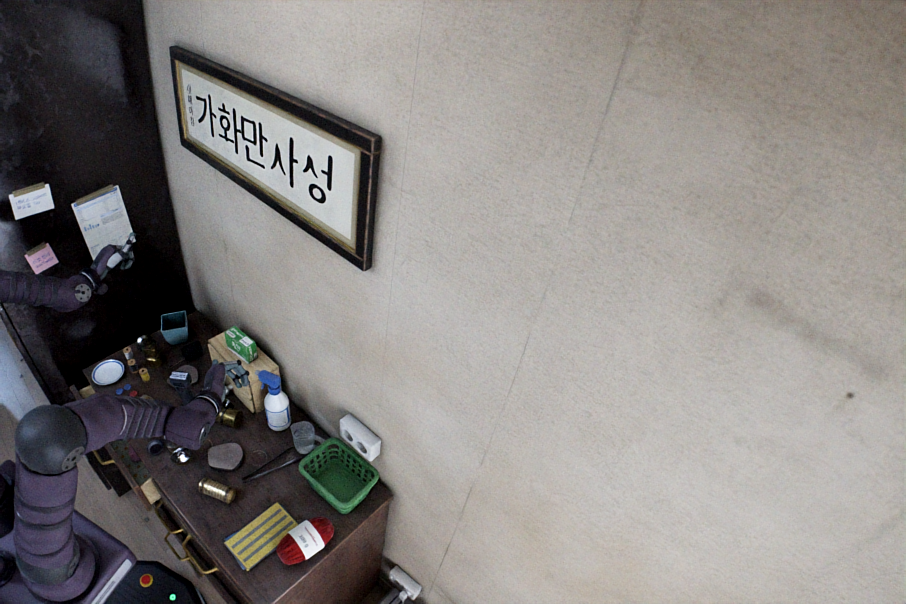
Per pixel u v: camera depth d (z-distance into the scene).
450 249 0.788
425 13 0.619
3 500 0.875
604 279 0.631
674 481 0.695
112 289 1.467
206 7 0.929
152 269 1.559
